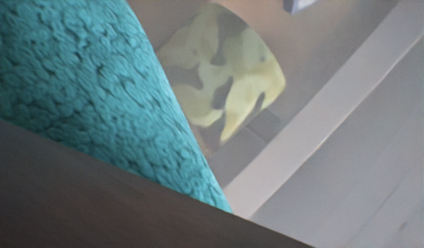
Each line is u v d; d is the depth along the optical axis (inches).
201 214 2.28
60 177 2.01
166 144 3.74
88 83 3.78
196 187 3.71
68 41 3.84
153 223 1.97
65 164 2.17
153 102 3.83
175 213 2.15
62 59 3.80
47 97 3.78
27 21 3.85
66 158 2.26
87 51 3.83
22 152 2.09
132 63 3.88
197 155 3.80
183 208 2.26
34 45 3.83
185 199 2.45
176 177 3.70
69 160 2.25
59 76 3.79
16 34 3.84
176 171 3.71
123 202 2.03
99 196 2.00
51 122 3.78
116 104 3.77
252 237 2.26
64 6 3.89
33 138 2.38
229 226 2.28
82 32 3.86
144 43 3.98
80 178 2.08
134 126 3.74
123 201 2.04
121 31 3.93
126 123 3.74
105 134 3.72
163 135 3.76
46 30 3.84
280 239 2.44
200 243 1.98
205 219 2.23
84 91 3.77
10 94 3.85
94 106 3.75
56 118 3.77
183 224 2.07
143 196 2.19
